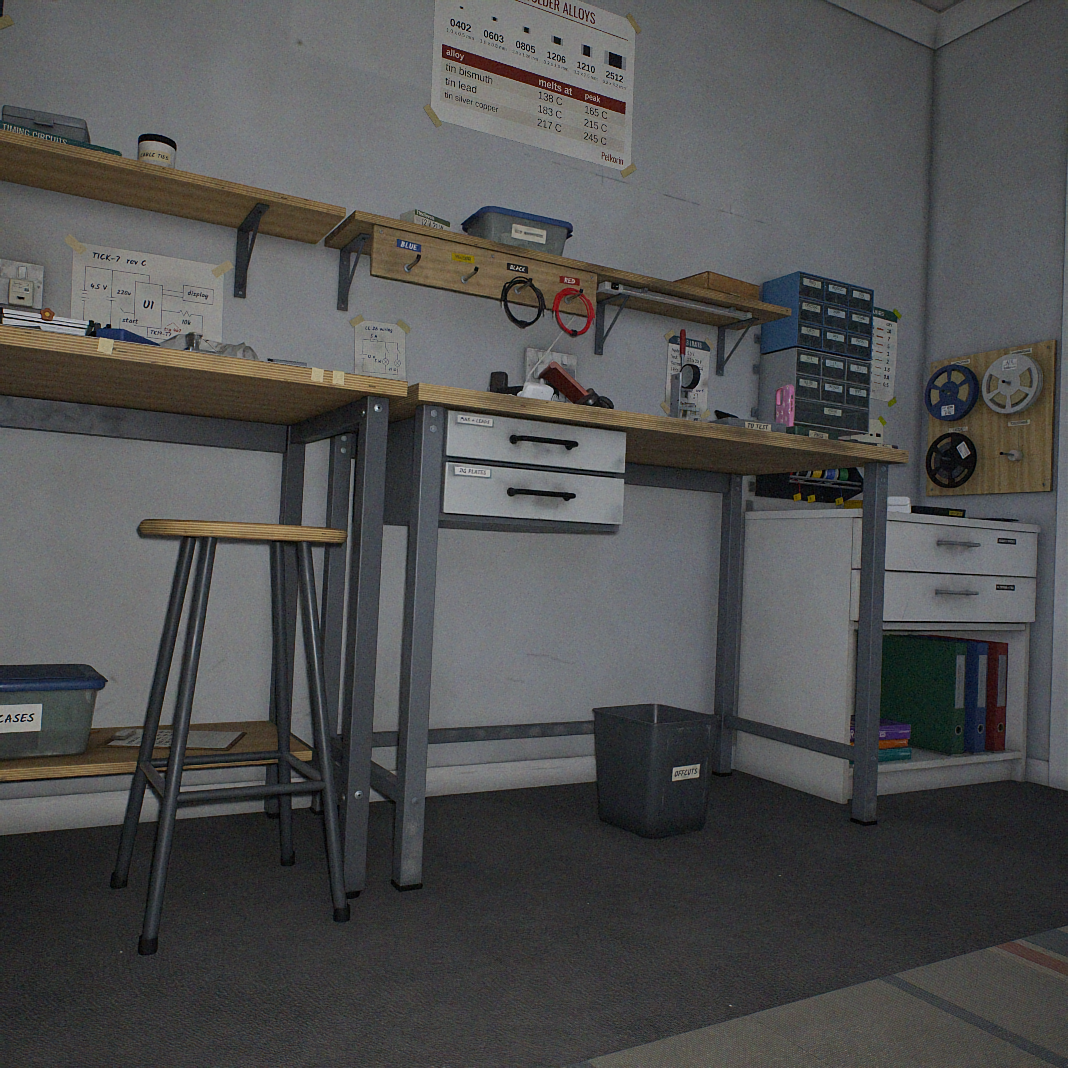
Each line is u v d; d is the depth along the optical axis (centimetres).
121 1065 105.6
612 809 209.2
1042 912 167.5
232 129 206.8
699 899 166.2
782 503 285.5
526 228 221.6
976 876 186.0
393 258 202.2
